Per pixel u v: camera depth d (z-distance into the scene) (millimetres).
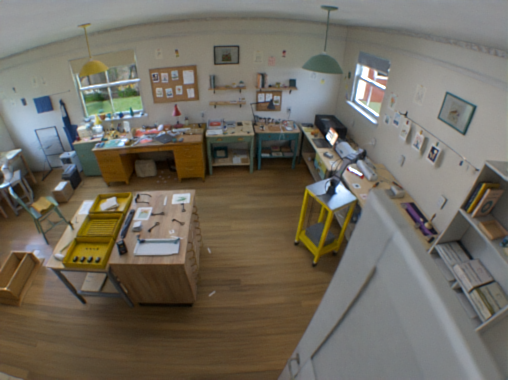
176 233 2034
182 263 1792
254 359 1911
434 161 1897
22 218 3190
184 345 1989
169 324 2143
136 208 2275
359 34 2995
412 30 1762
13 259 2376
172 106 3939
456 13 600
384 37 2447
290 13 2148
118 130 3913
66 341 1855
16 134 3769
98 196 2443
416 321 335
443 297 288
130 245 1906
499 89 1180
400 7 811
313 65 1449
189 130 3824
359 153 2358
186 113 4046
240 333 2107
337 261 2773
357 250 564
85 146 3718
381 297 464
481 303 1164
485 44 1107
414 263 355
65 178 3658
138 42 3196
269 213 3438
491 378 186
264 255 2856
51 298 2197
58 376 1576
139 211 2241
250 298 2408
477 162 1478
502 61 1102
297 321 2201
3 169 2876
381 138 2868
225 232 3141
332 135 3400
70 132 3892
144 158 4506
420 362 307
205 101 3945
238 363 1883
